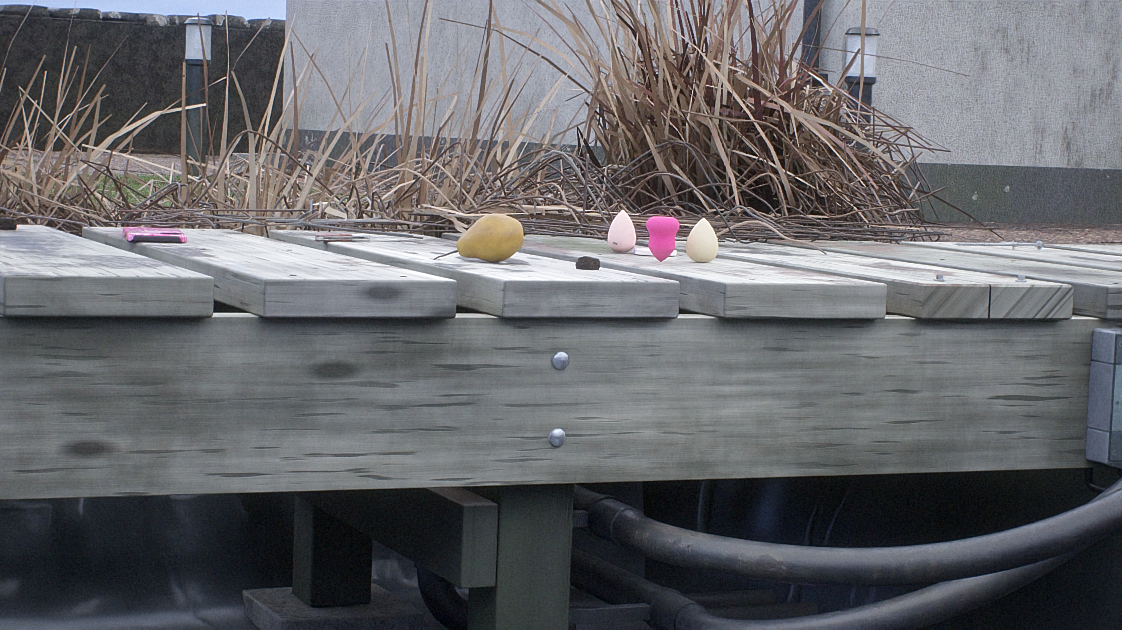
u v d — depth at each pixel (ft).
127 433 8.038
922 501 11.045
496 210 11.809
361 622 10.931
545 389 8.671
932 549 8.388
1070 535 8.403
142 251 9.813
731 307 8.882
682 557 8.566
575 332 8.700
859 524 11.349
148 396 8.056
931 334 9.344
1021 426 9.565
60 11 46.816
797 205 13.105
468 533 8.772
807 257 10.775
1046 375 9.593
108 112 47.449
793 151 12.954
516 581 8.869
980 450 9.493
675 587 12.291
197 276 8.033
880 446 9.295
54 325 7.900
